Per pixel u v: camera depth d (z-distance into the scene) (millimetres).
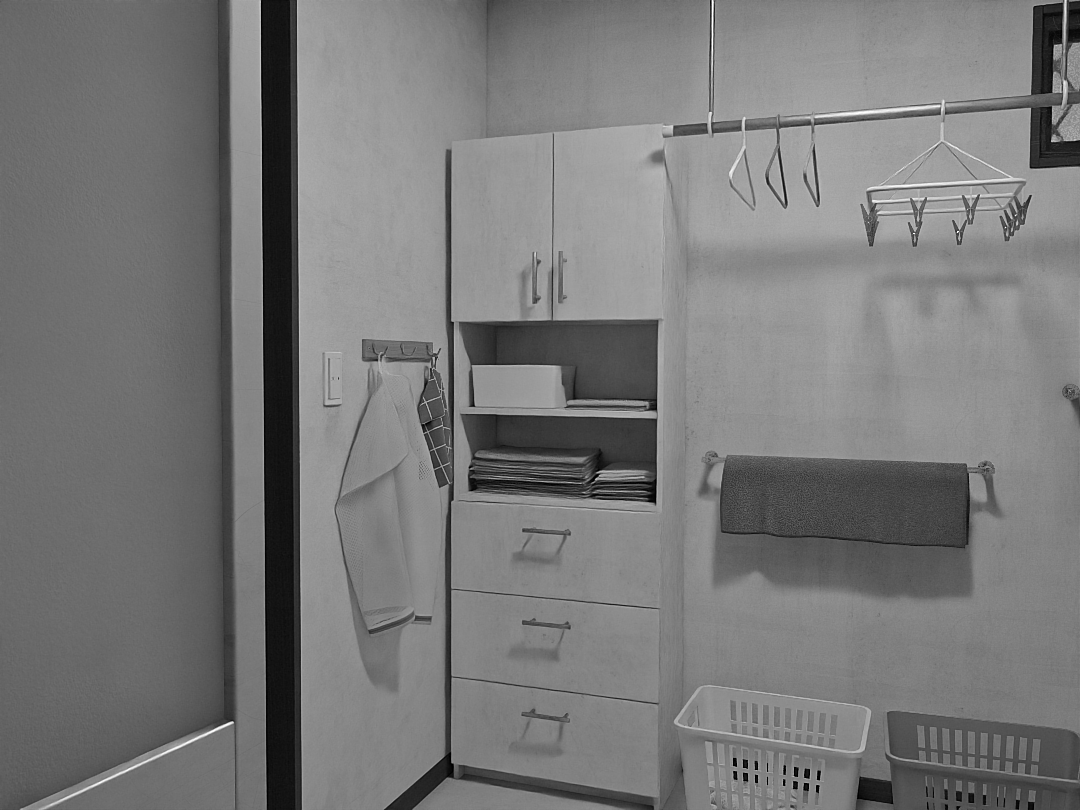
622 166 2457
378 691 2360
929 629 2524
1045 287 2399
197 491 604
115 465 548
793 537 2539
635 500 2560
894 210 2517
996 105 2083
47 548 511
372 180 2290
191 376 598
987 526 2466
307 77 2031
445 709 2719
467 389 2718
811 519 2525
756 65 2629
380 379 2289
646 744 2490
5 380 487
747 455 2604
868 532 2479
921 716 2415
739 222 2660
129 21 550
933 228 2485
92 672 538
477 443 2790
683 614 2757
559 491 2622
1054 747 2317
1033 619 2436
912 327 2512
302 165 2020
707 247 2694
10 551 492
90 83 528
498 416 2917
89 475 533
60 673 519
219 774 613
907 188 1994
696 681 2750
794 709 2526
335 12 2127
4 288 486
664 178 2434
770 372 2645
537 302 2553
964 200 1955
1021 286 2418
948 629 2508
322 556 2117
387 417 2246
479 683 2654
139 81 558
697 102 2689
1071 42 2416
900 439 2532
